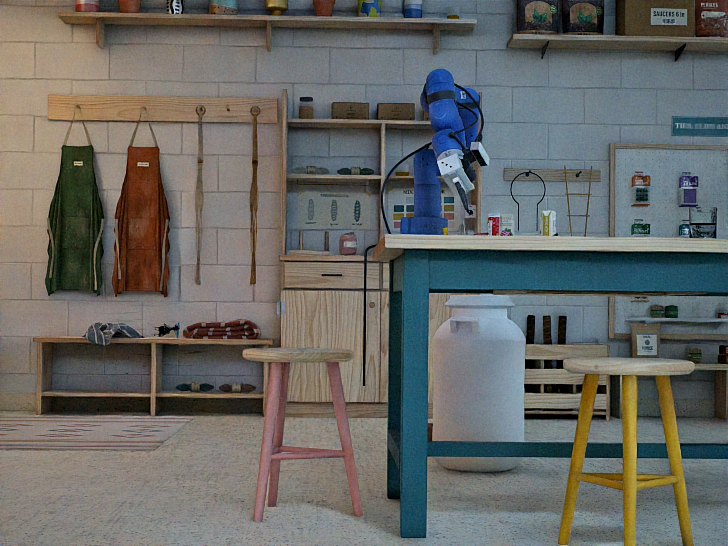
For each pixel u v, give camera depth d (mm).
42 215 7751
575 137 7858
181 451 5617
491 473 4971
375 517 3881
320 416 7474
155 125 7783
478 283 3566
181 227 7774
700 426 7162
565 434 6601
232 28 7810
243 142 7797
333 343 7446
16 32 7771
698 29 7731
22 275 7739
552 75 7862
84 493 4315
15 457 5324
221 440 6106
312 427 6836
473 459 4945
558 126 7856
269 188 7795
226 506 4065
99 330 7467
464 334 4973
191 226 7776
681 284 3583
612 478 3434
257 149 7798
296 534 3572
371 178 7595
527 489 4533
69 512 3911
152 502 4131
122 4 7641
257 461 5278
